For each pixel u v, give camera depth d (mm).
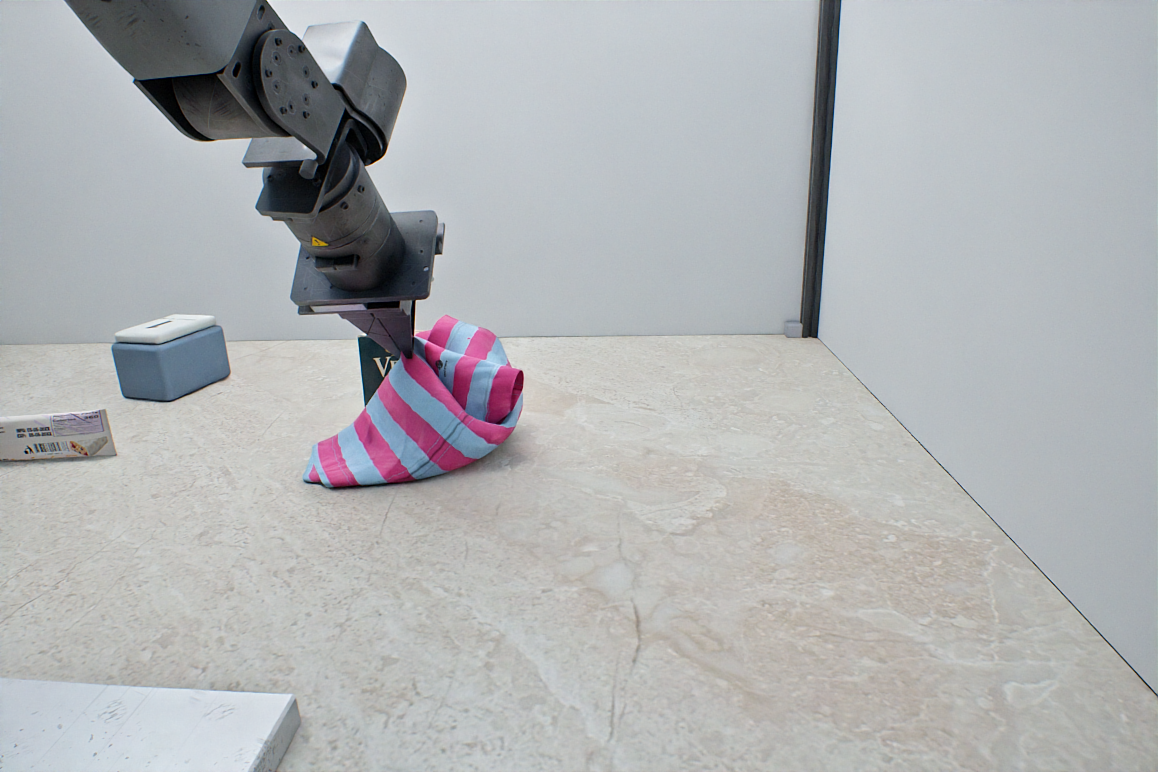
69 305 994
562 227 918
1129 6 336
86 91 898
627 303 944
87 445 615
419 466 558
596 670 357
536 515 508
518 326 963
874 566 434
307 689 348
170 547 477
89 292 986
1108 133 356
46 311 999
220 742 294
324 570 448
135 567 454
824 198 867
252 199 930
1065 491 398
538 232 922
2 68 894
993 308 478
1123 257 347
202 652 375
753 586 420
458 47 856
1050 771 287
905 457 579
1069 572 393
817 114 837
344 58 436
